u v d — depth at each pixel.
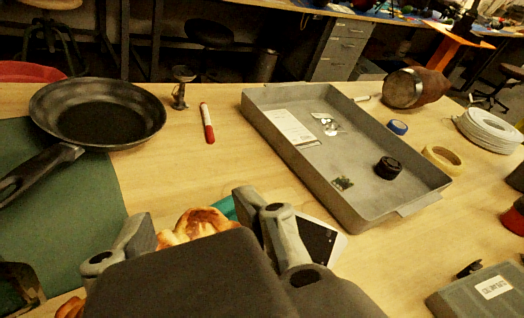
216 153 0.617
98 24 2.327
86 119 0.576
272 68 2.579
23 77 1.618
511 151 0.975
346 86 1.055
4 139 0.501
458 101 3.919
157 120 0.608
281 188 0.594
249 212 0.144
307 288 0.079
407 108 0.998
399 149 0.765
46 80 1.640
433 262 0.564
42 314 0.348
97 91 0.627
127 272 0.061
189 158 0.585
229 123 0.706
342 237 0.402
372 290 0.484
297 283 0.084
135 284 0.056
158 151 0.577
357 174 0.690
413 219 0.636
